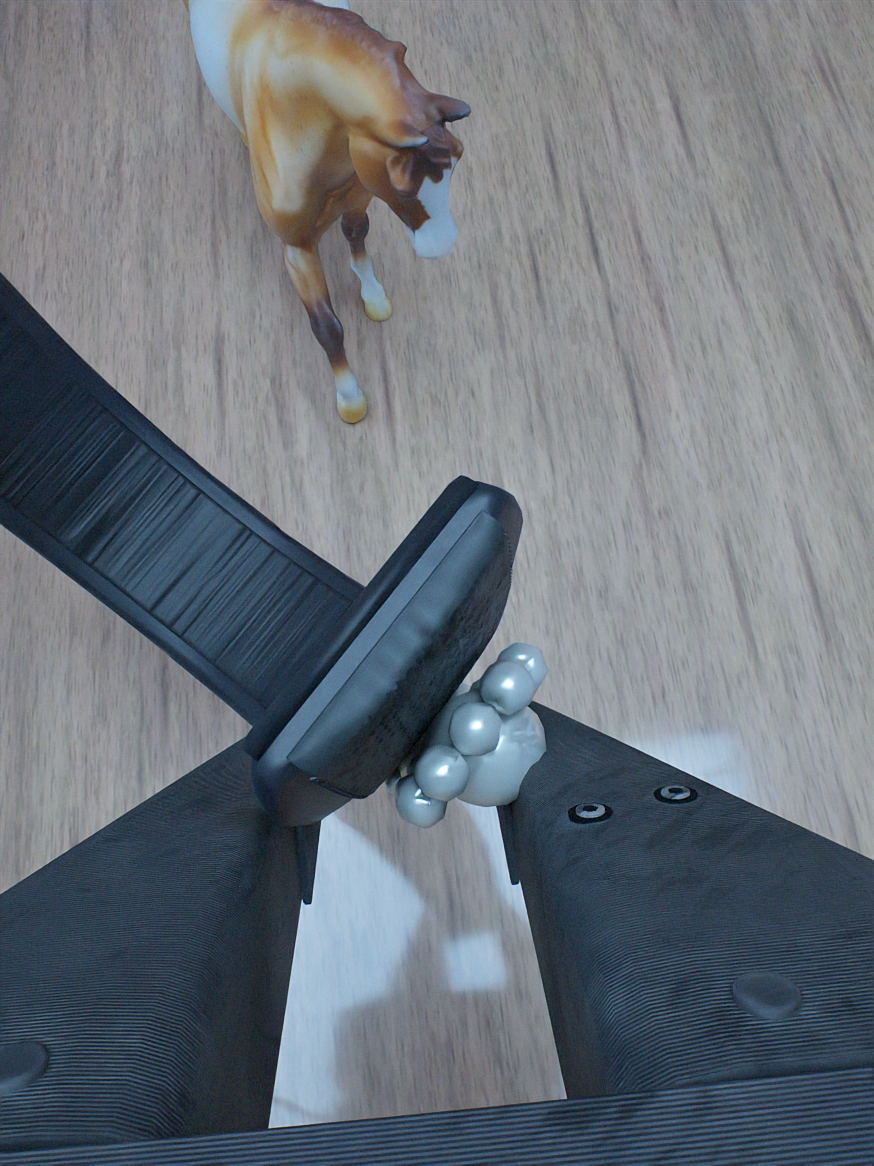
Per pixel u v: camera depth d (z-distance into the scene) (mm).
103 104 434
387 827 308
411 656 85
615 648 326
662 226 392
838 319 371
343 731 83
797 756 310
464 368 371
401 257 393
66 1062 65
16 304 204
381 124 227
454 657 97
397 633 85
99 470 231
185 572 237
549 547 341
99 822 313
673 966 70
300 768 83
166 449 238
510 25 440
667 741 314
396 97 223
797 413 357
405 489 353
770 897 78
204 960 79
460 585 86
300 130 263
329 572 233
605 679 323
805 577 333
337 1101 279
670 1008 66
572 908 83
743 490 346
